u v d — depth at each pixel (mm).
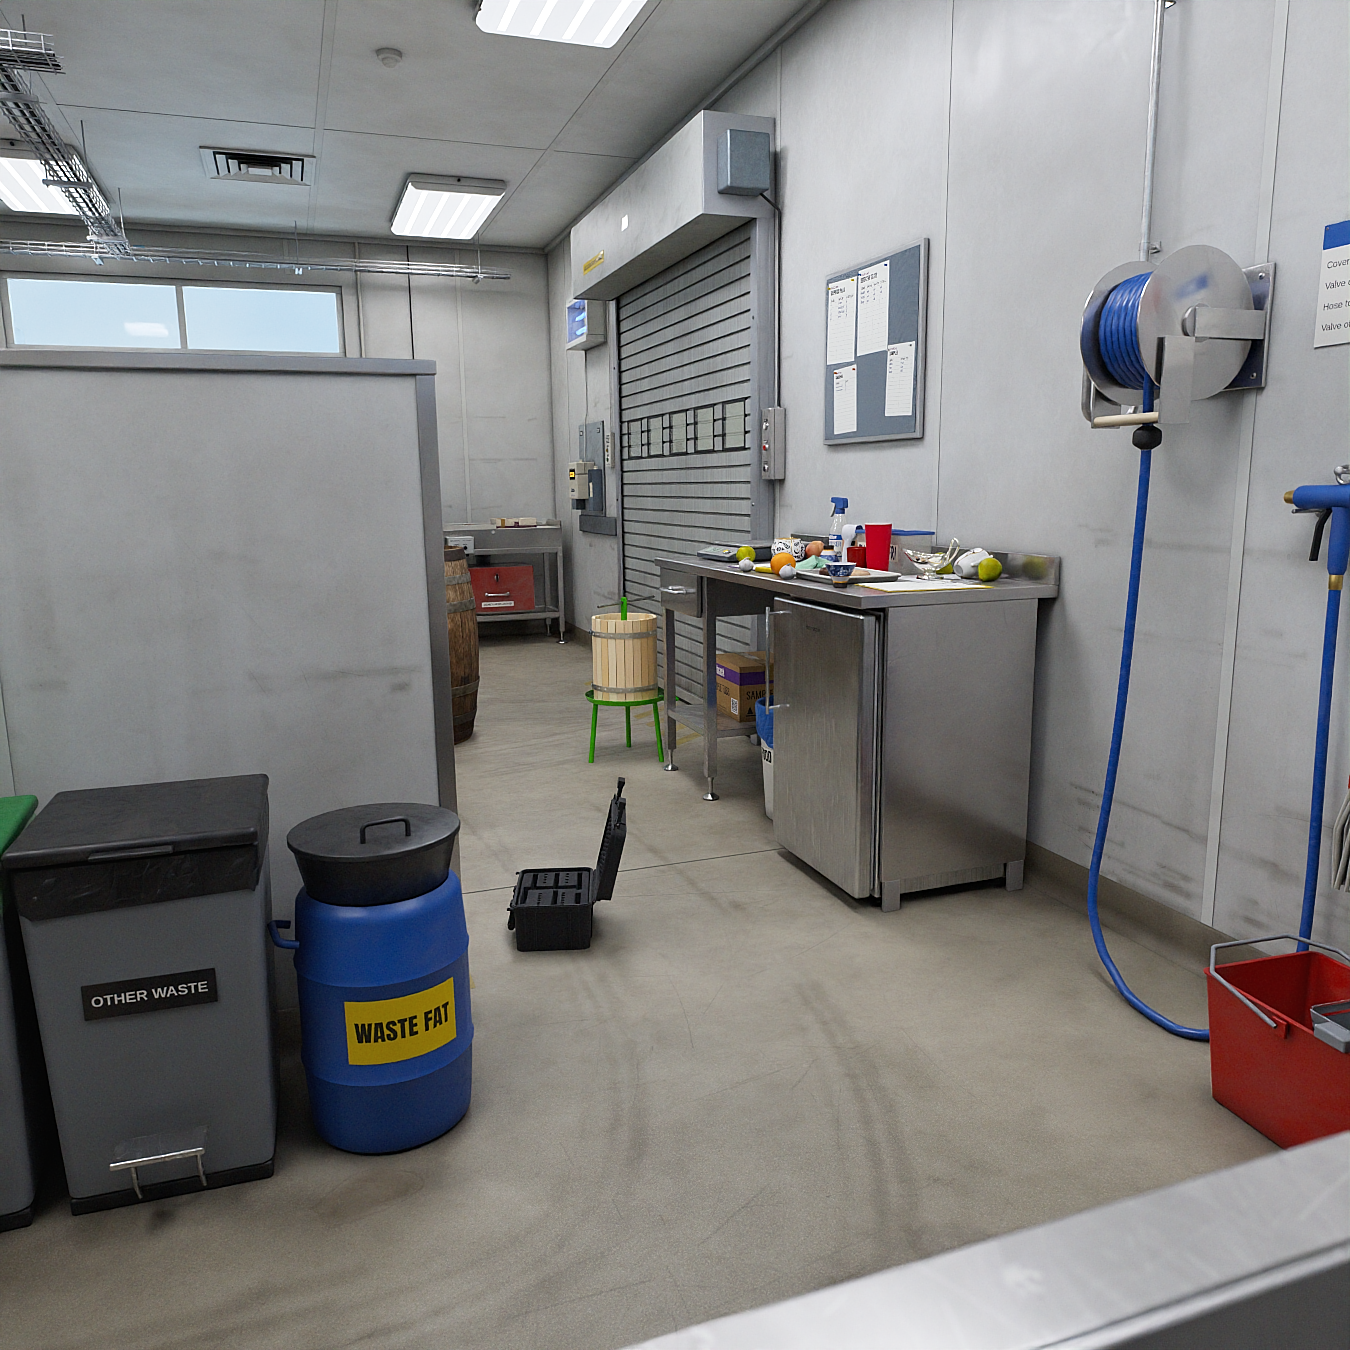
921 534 3346
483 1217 1753
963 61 3215
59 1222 1755
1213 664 2502
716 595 3952
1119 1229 426
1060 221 2874
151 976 1728
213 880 1725
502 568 7852
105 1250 1689
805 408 4348
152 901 1702
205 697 2071
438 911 1903
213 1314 1555
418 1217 1755
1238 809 2465
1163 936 2703
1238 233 2351
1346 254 2114
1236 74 2326
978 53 3146
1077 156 2796
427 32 4239
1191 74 2437
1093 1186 1808
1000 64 3057
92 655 1992
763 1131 1974
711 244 4999
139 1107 1764
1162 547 2622
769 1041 2292
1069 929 2838
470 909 3029
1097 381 2390
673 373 5605
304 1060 1950
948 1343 371
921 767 2929
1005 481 3175
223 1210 1779
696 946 2766
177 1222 1751
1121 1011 2399
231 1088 1806
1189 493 2531
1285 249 2245
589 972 2627
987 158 3143
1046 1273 403
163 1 3938
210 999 1761
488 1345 1492
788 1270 1626
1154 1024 2340
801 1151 1914
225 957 1759
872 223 3765
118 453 1951
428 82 4764
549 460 8451
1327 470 2192
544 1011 2436
